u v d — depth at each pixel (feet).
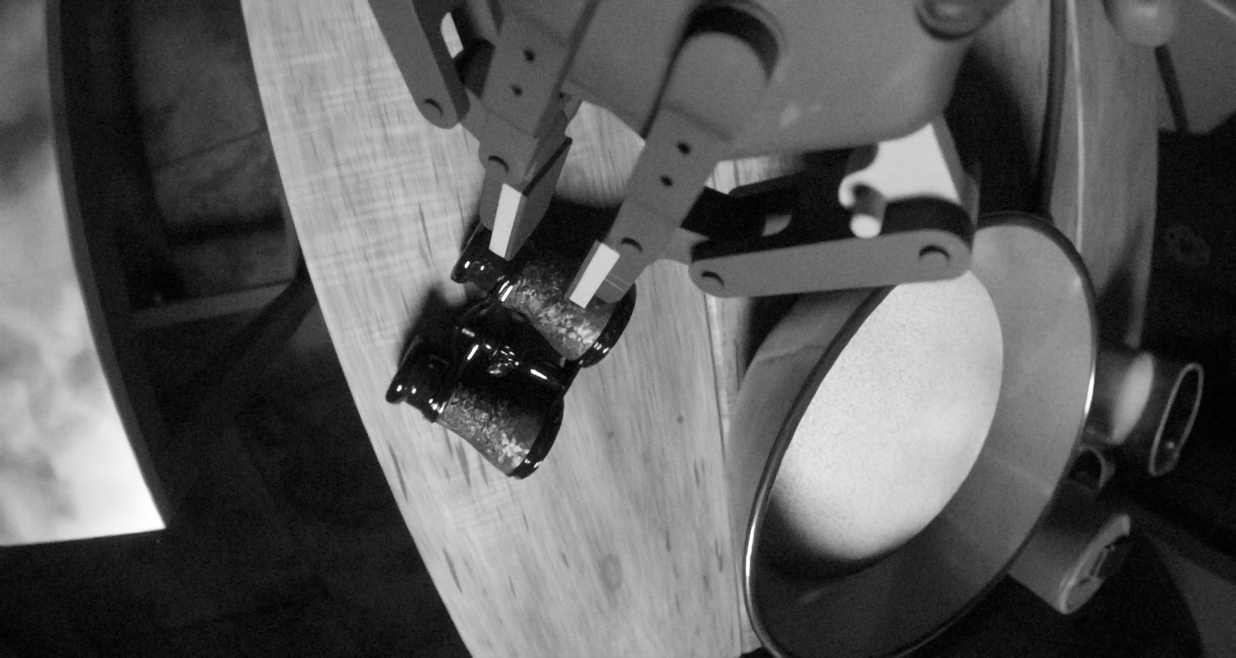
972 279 0.899
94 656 3.163
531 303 0.773
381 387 0.853
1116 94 1.211
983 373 0.971
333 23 0.672
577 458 0.998
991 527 1.002
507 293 0.760
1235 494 6.947
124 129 2.418
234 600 3.438
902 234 0.277
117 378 0.752
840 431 0.876
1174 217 3.580
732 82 0.227
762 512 0.651
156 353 2.837
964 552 1.008
